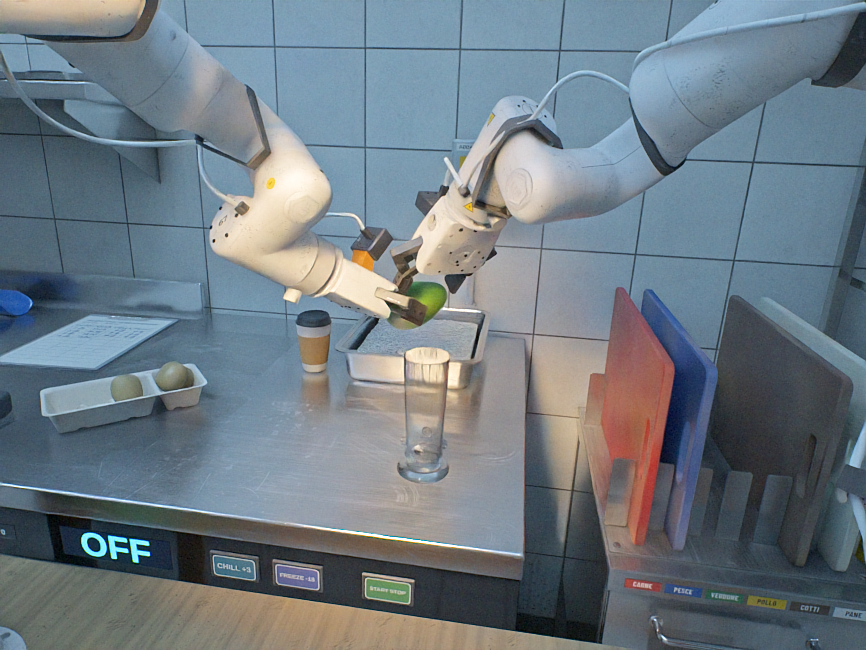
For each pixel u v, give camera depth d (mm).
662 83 454
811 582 828
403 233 1317
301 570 685
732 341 1145
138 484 730
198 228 1396
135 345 1232
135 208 1405
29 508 725
